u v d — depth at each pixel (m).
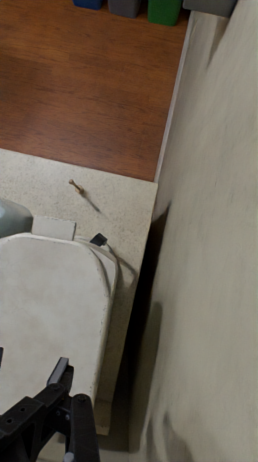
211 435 0.208
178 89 1.401
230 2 0.459
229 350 0.209
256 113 0.260
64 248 0.341
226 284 0.242
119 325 0.653
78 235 0.659
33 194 0.661
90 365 0.336
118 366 0.651
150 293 0.745
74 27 1.593
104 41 1.591
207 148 0.435
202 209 0.383
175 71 1.588
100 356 0.340
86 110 1.579
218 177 0.339
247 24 0.360
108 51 1.590
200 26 0.980
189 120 0.722
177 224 0.558
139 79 1.586
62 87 1.583
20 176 0.662
